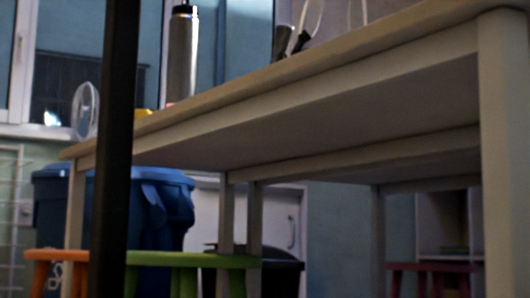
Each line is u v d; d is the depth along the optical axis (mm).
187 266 1393
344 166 2003
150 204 2622
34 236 3654
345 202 4446
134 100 1024
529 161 838
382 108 1455
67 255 1889
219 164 2395
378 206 2812
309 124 1649
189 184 2769
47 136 3659
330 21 4615
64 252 1893
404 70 1013
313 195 4361
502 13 859
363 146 1919
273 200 3824
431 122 1580
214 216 3671
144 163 2433
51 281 2599
